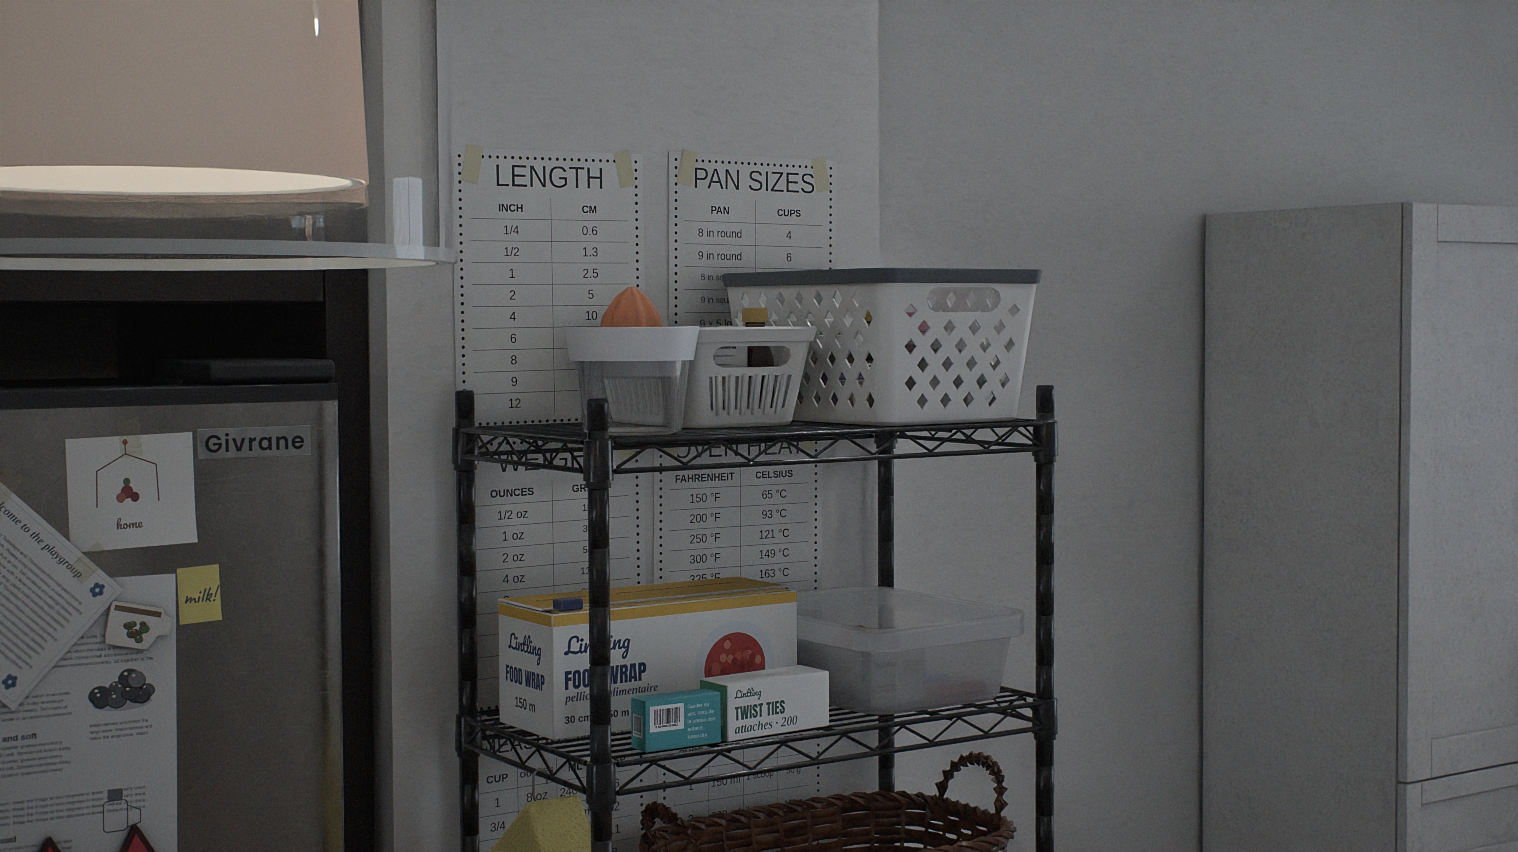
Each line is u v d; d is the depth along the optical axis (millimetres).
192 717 1815
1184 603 3567
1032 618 3371
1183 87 3517
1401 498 3213
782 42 2181
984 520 3305
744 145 2159
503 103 2000
